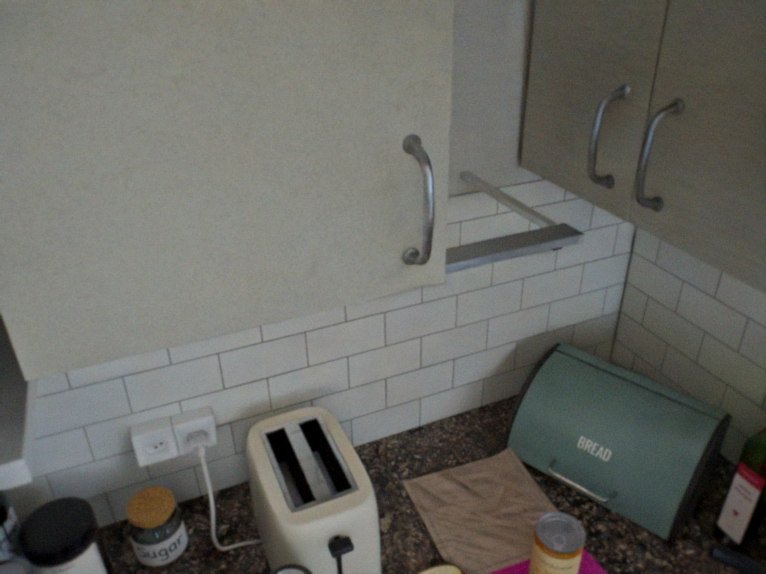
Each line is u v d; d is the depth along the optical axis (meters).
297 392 1.142
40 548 0.884
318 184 0.620
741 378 1.152
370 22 0.570
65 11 0.471
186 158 0.557
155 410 1.037
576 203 1.215
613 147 0.882
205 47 0.523
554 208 1.198
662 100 0.786
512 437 1.218
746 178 0.702
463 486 1.170
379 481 1.185
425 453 1.247
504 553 1.038
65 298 0.568
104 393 0.985
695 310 1.219
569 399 1.171
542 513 1.108
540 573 0.956
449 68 0.622
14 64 0.472
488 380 1.339
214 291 0.626
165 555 1.009
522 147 1.081
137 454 1.020
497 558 1.030
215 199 0.584
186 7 0.503
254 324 0.662
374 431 1.268
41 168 0.512
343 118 0.600
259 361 1.078
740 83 0.683
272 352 1.081
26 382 0.653
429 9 0.587
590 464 1.120
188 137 0.550
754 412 1.140
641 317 1.360
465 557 1.032
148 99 0.522
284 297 0.662
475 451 1.250
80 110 0.505
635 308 1.371
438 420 1.331
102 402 0.990
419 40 0.596
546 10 0.949
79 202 0.536
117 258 0.571
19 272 0.541
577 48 0.906
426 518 1.102
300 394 1.147
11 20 0.459
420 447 1.262
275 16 0.534
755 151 0.684
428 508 1.124
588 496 1.140
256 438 1.017
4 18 0.457
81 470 1.030
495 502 1.131
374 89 0.600
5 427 0.593
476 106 1.038
